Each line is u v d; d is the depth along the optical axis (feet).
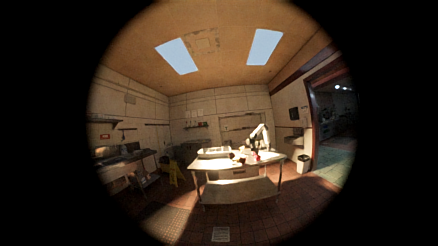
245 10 2.141
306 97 4.975
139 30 1.951
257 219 2.406
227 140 10.437
